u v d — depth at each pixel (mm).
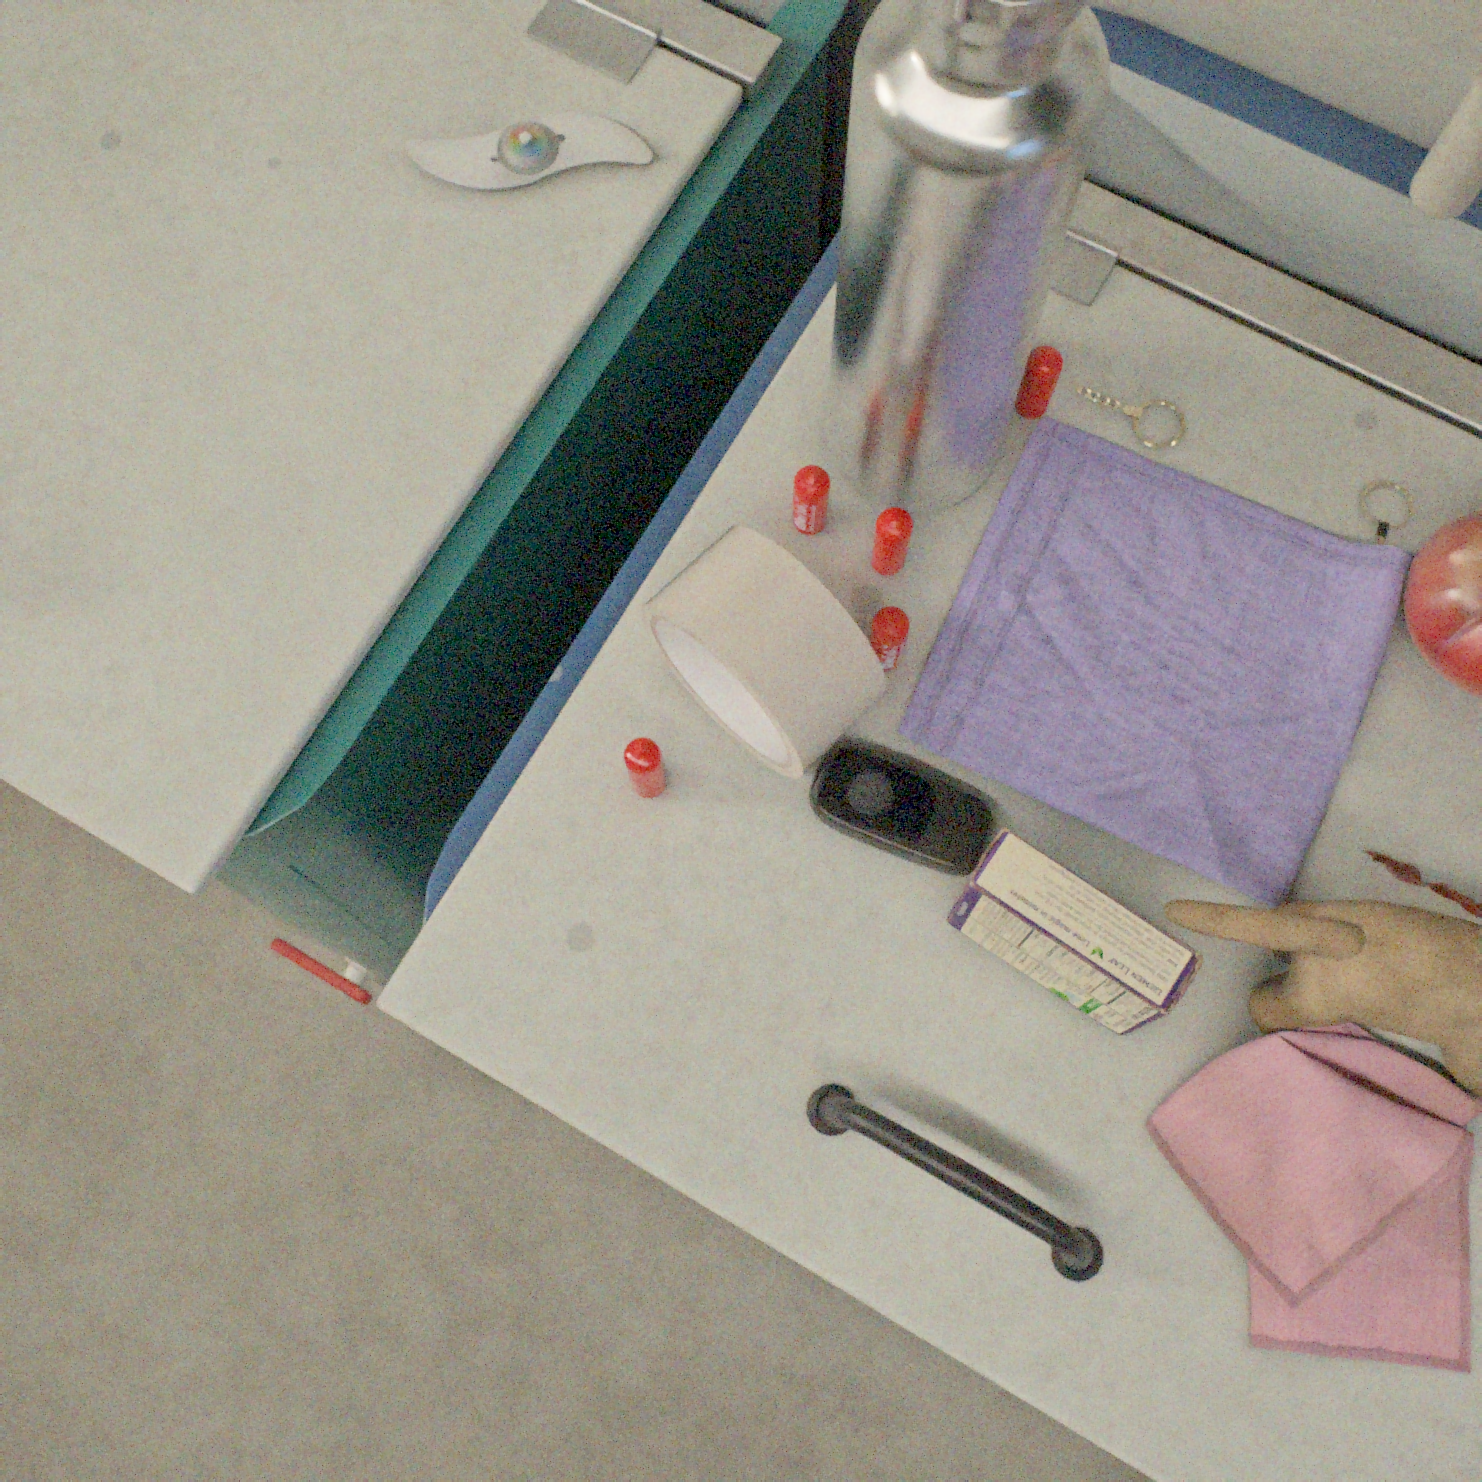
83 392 745
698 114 782
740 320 961
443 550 734
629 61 789
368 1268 1413
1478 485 718
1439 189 689
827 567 713
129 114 788
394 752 798
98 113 789
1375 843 673
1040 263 549
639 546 733
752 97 796
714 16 795
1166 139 829
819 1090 646
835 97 993
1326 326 740
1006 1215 593
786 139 871
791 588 609
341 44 797
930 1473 1357
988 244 522
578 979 663
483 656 846
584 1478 1361
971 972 661
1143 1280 626
